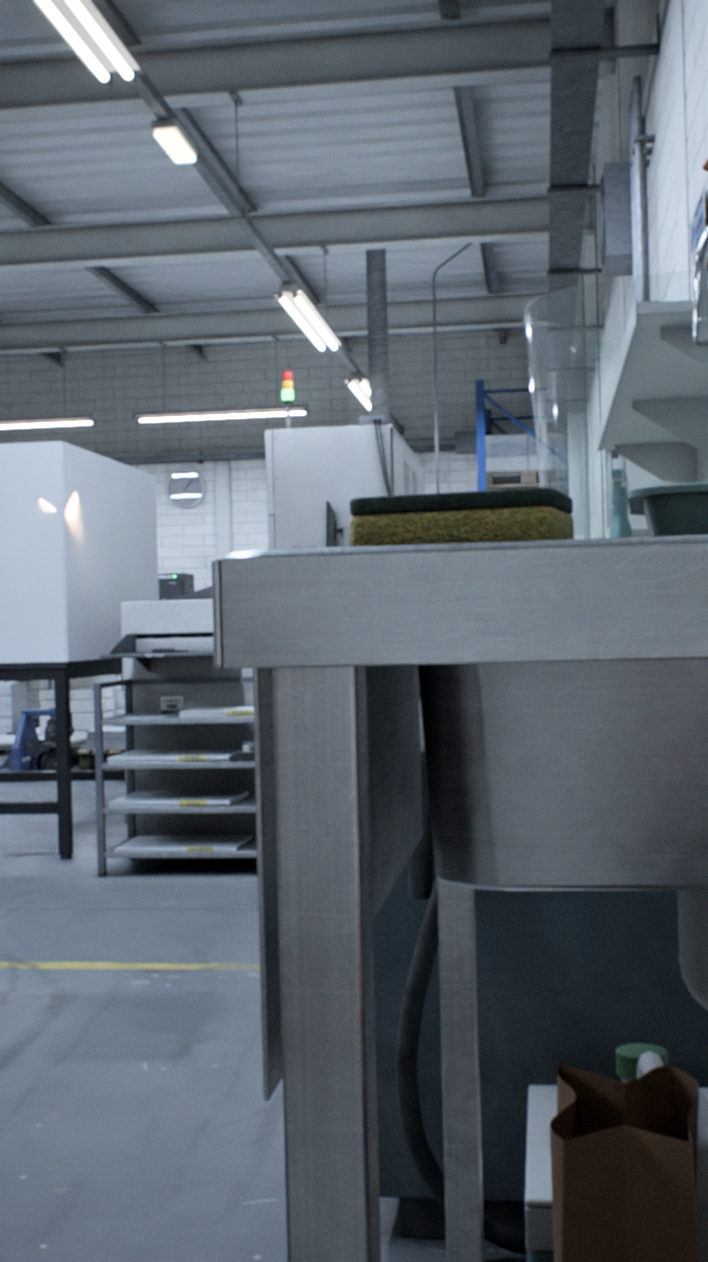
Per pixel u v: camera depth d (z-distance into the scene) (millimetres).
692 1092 1013
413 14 6747
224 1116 2534
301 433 8582
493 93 7773
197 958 3773
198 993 3405
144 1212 2121
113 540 6090
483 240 9264
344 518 8547
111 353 14501
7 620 5519
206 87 6701
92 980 3561
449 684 1033
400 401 14101
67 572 5511
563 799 1020
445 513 629
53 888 4881
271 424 14278
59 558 5488
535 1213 1503
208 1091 2674
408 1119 1887
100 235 9583
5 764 8607
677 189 3818
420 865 1905
